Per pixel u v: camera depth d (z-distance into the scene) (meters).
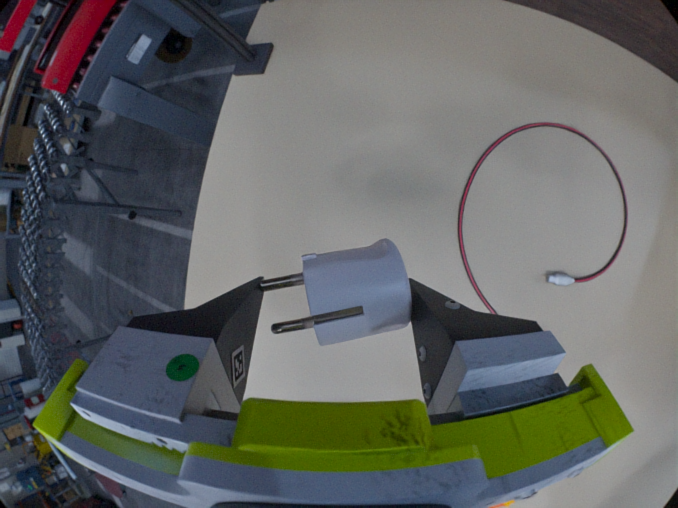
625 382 0.242
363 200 0.349
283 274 0.387
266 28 0.377
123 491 2.169
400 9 0.312
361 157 0.347
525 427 0.056
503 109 0.288
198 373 0.063
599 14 0.177
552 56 0.253
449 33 0.297
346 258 0.117
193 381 0.060
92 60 0.467
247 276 0.405
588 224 0.263
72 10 0.479
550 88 0.263
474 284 0.310
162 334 0.073
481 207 0.308
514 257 0.298
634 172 0.230
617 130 0.233
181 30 0.603
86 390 0.050
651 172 0.218
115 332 0.071
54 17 1.277
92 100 0.540
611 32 0.192
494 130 0.295
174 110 0.794
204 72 1.278
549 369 0.068
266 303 0.398
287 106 0.372
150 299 1.466
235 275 0.411
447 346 0.079
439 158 0.319
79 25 0.403
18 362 3.516
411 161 0.329
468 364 0.066
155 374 0.060
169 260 1.390
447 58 0.302
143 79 1.457
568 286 0.277
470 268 0.316
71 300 1.906
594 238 0.261
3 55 0.947
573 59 0.242
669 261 0.214
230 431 0.051
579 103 0.251
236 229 0.406
